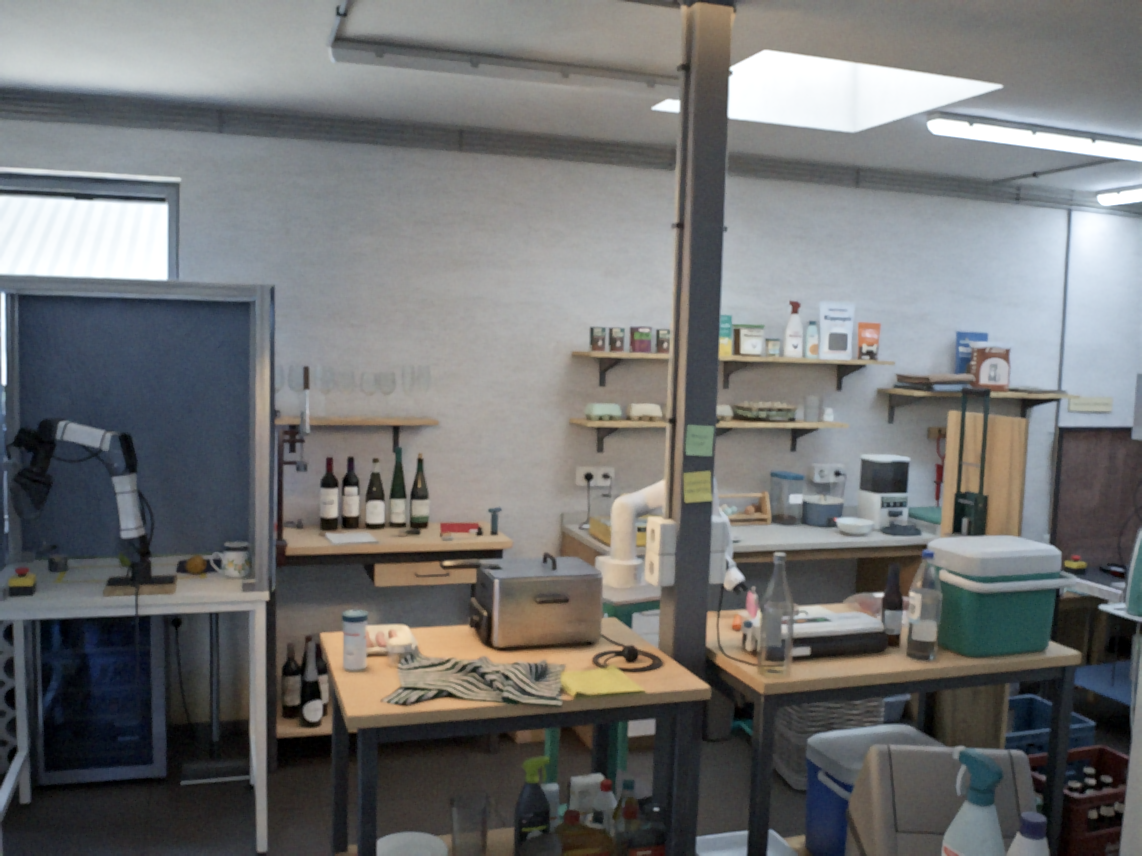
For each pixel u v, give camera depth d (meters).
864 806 2.290
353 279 4.399
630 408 4.675
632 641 2.859
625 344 4.807
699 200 2.661
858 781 2.370
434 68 3.274
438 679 2.475
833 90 4.249
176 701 4.333
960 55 3.114
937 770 2.236
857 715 4.084
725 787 4.072
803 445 5.148
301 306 4.343
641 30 3.001
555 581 2.748
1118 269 5.671
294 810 3.746
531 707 2.354
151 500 3.746
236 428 3.813
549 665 2.610
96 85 3.828
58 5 2.864
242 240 4.245
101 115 4.014
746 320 4.987
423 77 3.629
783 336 4.896
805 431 5.002
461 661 2.495
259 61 3.455
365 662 2.546
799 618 2.841
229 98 4.019
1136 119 3.821
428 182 4.458
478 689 2.405
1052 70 3.224
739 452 5.041
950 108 3.805
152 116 4.092
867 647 2.790
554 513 4.777
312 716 4.114
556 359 4.711
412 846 2.855
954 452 3.373
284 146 4.260
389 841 2.859
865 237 5.148
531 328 4.661
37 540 3.635
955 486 3.368
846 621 2.824
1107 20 2.709
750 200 4.934
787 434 5.114
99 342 3.634
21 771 3.511
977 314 5.400
